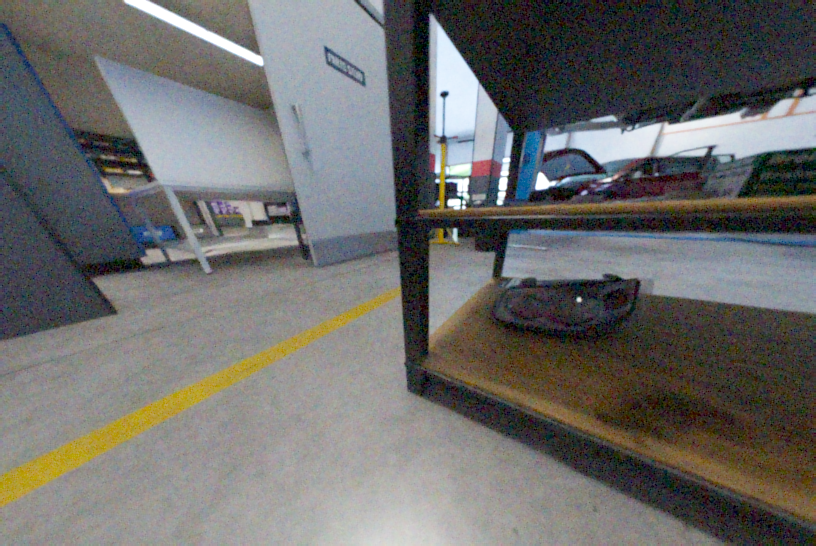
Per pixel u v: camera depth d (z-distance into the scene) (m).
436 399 0.443
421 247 0.312
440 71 4.489
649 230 0.175
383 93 1.699
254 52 2.420
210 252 2.425
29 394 0.487
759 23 0.303
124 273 1.577
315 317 0.812
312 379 0.506
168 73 2.726
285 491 0.302
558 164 4.881
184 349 0.637
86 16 1.937
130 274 1.543
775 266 1.279
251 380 0.509
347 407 0.430
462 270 1.392
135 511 0.286
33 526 0.275
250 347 0.638
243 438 0.376
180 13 1.935
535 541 0.250
